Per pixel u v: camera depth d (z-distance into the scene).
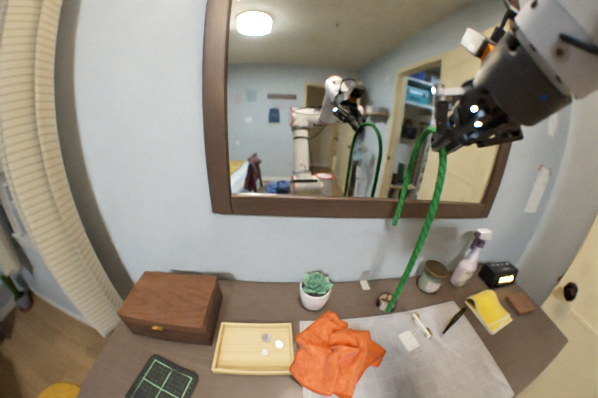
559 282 0.312
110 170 0.387
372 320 0.430
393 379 0.284
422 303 0.468
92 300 0.396
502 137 0.143
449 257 0.572
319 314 0.451
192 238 0.485
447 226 0.510
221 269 0.535
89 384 0.163
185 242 0.490
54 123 0.242
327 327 0.400
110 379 0.198
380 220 0.485
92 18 0.202
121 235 0.474
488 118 0.121
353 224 0.486
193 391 0.242
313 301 0.433
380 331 0.398
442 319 0.407
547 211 0.514
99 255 0.510
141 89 0.316
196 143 0.381
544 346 0.213
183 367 0.282
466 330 0.358
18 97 0.130
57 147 0.265
